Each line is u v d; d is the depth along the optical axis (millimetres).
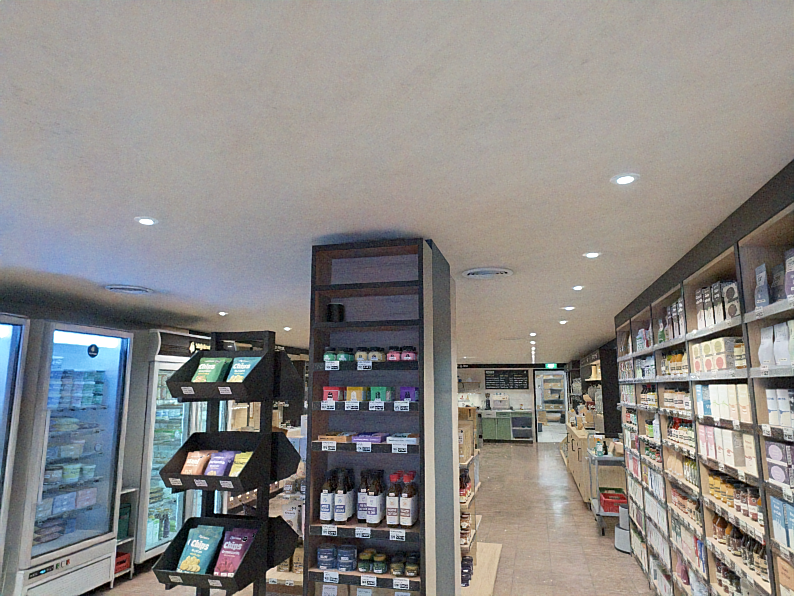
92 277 3424
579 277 3423
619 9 995
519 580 4330
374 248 2425
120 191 1920
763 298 1958
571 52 1123
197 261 2988
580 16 1014
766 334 1977
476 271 3215
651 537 4065
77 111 1363
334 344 2556
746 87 1254
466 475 4283
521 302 4431
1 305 4241
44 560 3545
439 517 2425
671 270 3099
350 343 2536
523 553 5033
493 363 15755
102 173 1759
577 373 12712
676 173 1758
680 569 3302
